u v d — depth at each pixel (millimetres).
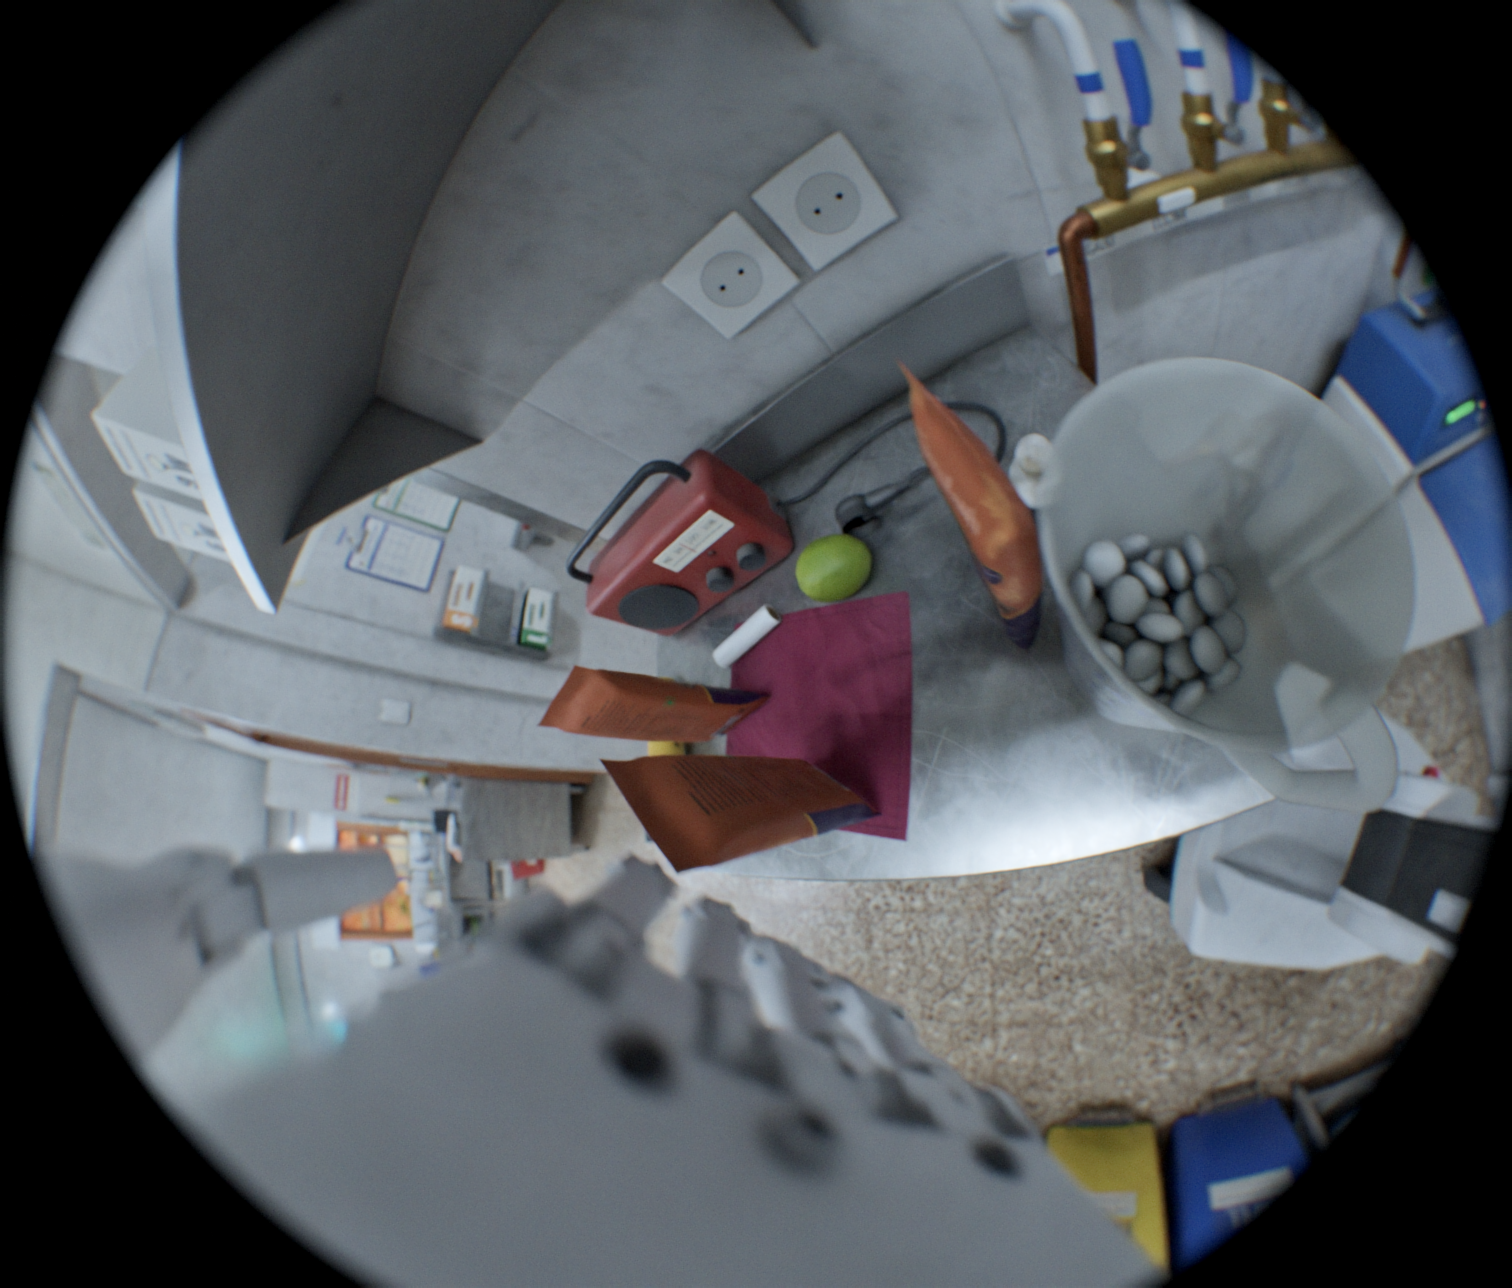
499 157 106
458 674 1050
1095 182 115
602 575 393
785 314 275
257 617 545
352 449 217
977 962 770
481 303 206
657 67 77
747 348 305
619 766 176
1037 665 220
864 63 77
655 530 334
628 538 370
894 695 285
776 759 251
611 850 2048
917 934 911
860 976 968
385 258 115
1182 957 415
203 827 912
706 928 62
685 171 152
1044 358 242
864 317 278
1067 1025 532
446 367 246
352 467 217
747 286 241
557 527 497
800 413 364
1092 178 113
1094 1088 382
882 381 330
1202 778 130
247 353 54
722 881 1449
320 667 704
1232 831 331
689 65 79
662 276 229
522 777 1978
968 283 225
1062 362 230
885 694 291
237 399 61
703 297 246
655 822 147
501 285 198
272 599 163
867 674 306
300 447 142
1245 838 307
